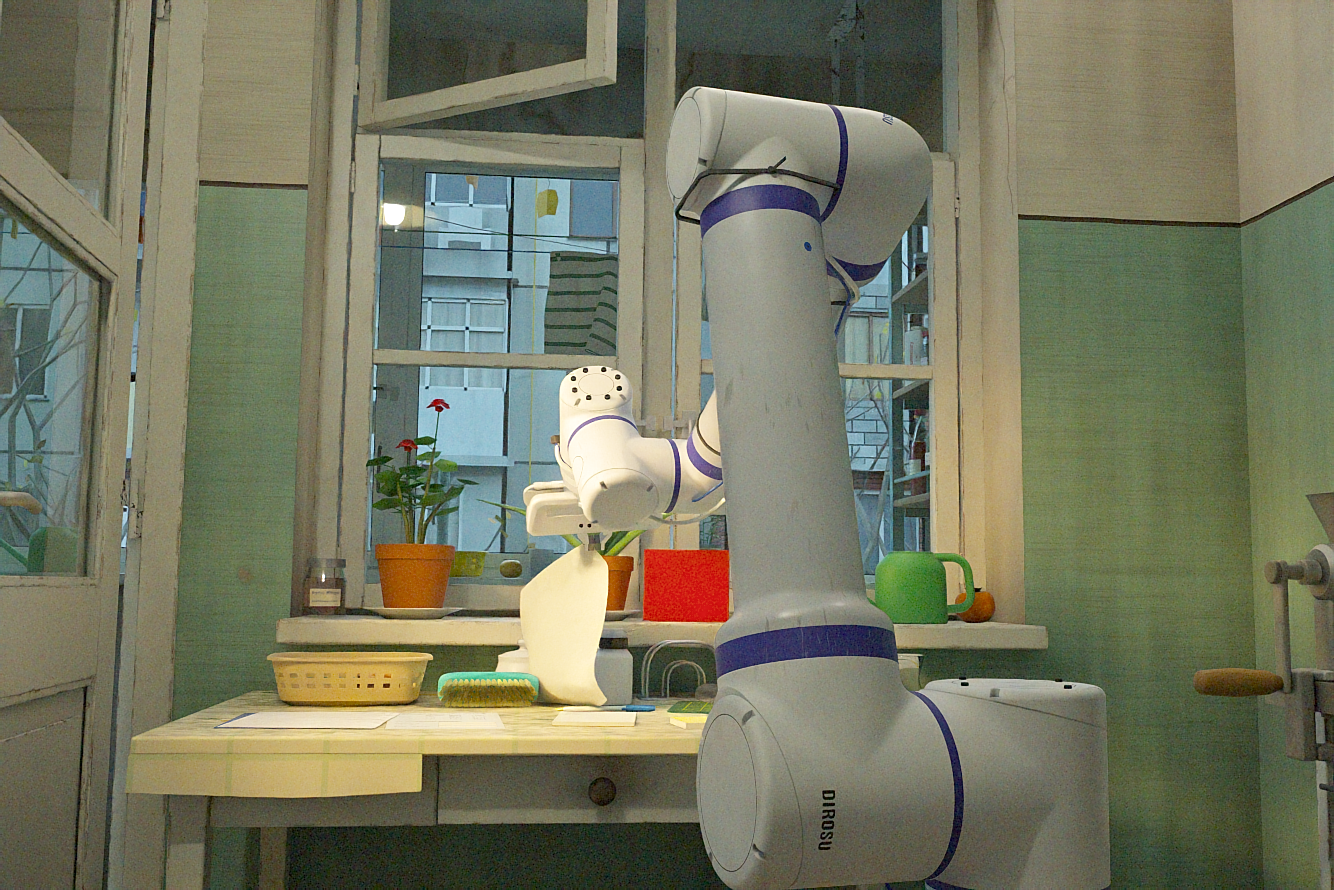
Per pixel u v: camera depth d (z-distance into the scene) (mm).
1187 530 2452
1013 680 1244
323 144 2508
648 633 2232
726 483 1201
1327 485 2233
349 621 2185
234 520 2278
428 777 1627
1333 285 2229
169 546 2252
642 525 1985
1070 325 2471
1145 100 2535
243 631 2260
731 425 1201
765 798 1030
